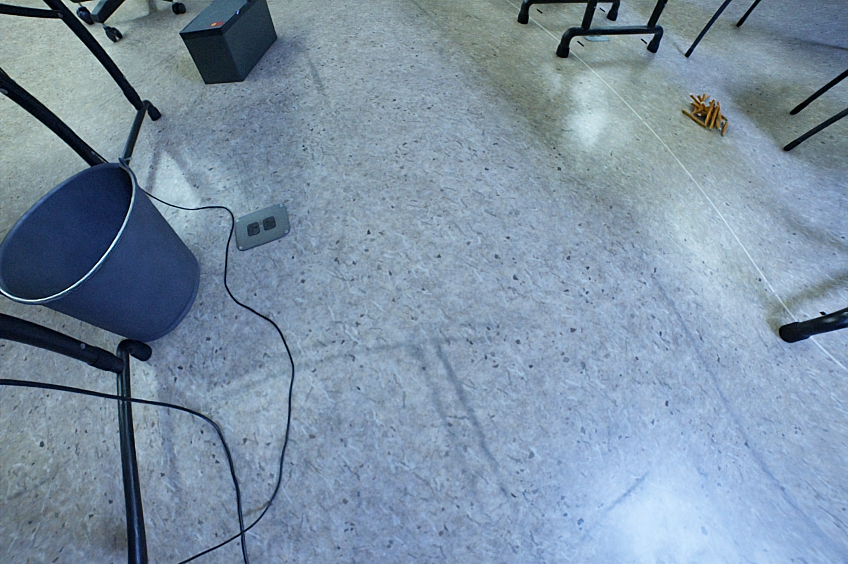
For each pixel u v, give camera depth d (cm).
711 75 109.0
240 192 84.4
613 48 113.6
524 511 53.7
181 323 69.8
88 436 59.1
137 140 97.7
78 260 62.2
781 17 128.3
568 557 49.6
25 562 50.1
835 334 63.5
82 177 55.6
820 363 60.8
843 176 84.7
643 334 66.0
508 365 64.7
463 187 82.5
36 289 50.4
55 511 53.1
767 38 121.4
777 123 96.4
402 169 85.4
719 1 138.5
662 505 51.8
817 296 67.7
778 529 48.8
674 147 89.4
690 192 81.9
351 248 76.2
